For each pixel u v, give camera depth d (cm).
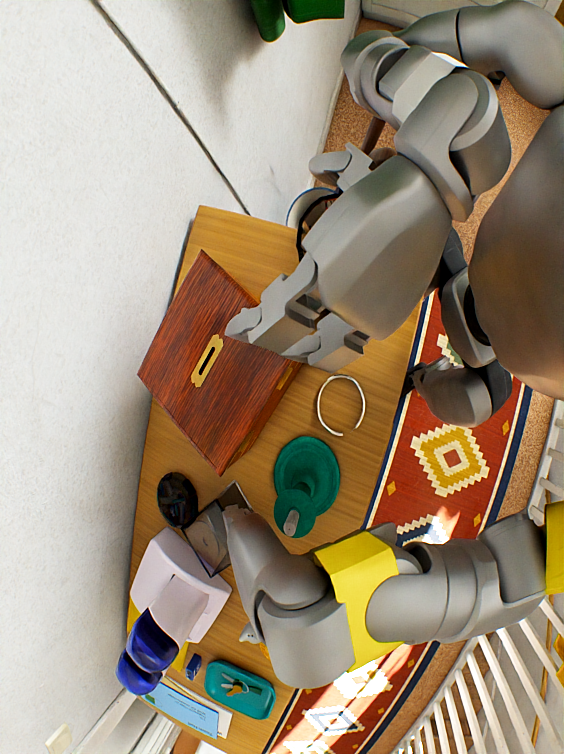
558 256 15.1
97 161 26.2
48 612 30.0
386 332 19.2
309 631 13.0
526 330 23.4
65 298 28.0
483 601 14.5
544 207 15.1
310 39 69.9
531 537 16.8
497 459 108.6
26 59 12.2
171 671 51.1
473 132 11.1
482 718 132.2
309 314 18.4
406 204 13.6
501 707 122.5
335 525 43.8
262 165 70.1
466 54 15.0
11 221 18.1
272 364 32.2
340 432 43.1
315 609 13.7
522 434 106.3
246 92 50.9
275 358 32.1
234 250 46.1
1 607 20.6
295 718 128.2
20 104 14.1
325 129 114.6
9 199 17.1
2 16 7.1
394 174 13.9
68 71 17.3
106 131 25.6
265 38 43.6
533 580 14.8
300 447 43.8
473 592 15.0
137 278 40.1
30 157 17.7
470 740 123.3
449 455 113.2
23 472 25.4
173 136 37.0
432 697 113.5
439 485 114.1
